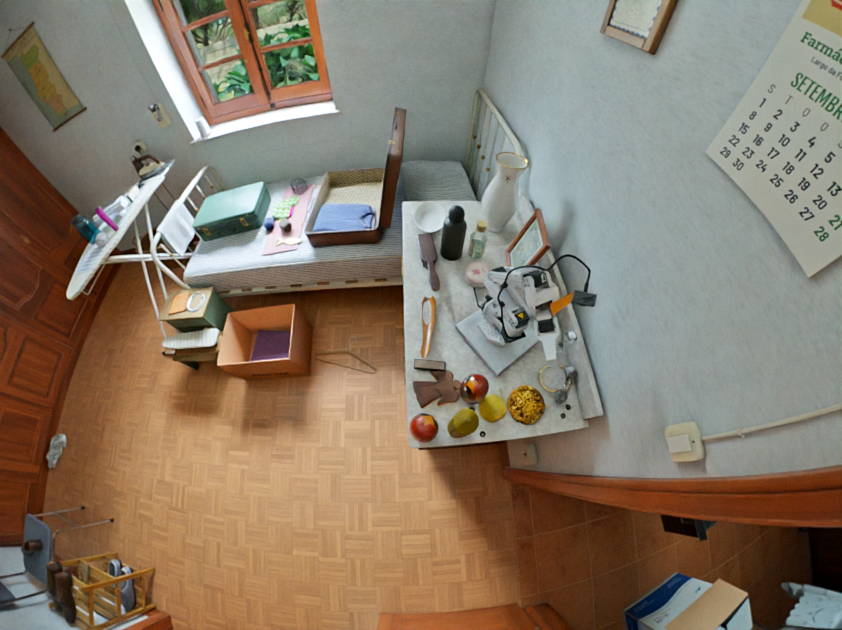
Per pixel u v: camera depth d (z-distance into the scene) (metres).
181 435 1.306
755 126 0.169
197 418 1.366
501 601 1.004
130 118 0.981
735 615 0.480
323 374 1.544
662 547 1.064
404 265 0.814
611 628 0.874
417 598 1.014
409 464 1.333
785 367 0.185
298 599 0.969
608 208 0.517
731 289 0.262
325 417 1.429
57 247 1.217
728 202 0.245
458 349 0.693
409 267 0.811
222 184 1.604
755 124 0.168
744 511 0.202
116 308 1.715
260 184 1.423
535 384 0.653
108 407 1.318
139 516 1.032
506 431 0.599
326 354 1.593
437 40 1.024
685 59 0.229
